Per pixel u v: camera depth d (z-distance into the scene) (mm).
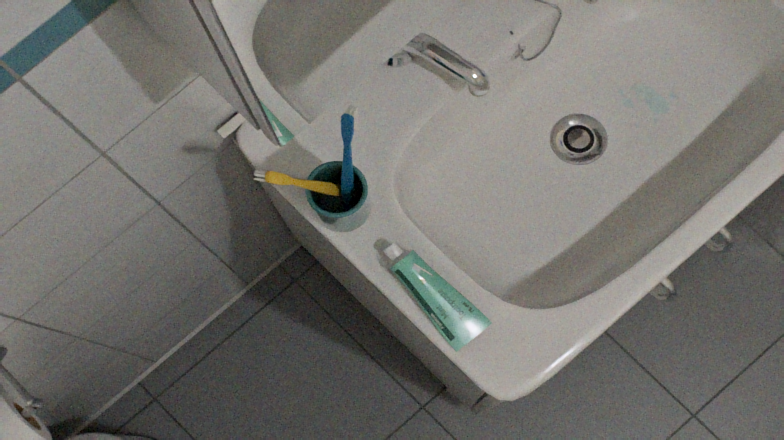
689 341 2142
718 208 1345
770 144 1362
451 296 1317
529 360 1318
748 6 1430
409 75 1380
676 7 1512
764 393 2123
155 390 2144
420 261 1313
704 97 1508
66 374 1779
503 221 1484
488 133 1504
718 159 1481
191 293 1921
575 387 2131
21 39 902
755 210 2183
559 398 2128
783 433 2109
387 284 1336
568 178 1496
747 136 1476
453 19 1391
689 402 2122
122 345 1877
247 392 2141
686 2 1502
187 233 1631
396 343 2152
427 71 1381
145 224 1470
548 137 1506
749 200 1348
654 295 1585
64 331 1594
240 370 2148
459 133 1489
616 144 1503
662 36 1521
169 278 1753
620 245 1465
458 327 1320
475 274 1430
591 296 1331
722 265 2166
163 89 1171
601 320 1324
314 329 2159
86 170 1199
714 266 2166
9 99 965
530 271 1468
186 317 2033
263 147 1368
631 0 1514
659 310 2153
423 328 1327
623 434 2114
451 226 1475
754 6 1422
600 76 1519
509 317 1327
